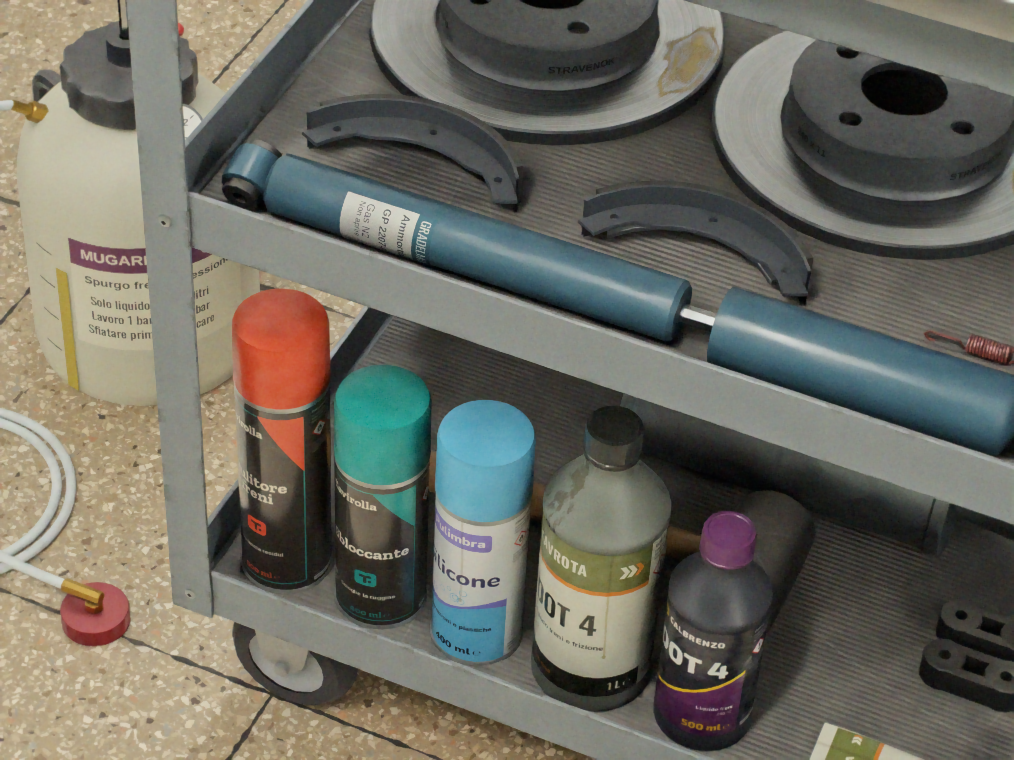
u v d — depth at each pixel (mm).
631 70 1677
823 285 1547
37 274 2069
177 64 1452
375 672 1755
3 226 2278
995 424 1418
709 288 1541
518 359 1986
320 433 1712
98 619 1933
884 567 1845
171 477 1703
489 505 1651
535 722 1715
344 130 1611
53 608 1960
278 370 1652
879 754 1702
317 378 1673
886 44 1284
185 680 1915
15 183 2321
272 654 1857
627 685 1728
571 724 1700
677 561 1841
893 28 1276
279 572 1789
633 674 1724
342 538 1739
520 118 1636
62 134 1986
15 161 2344
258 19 2517
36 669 1916
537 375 1974
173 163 1506
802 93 1618
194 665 1925
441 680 1729
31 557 1992
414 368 1974
